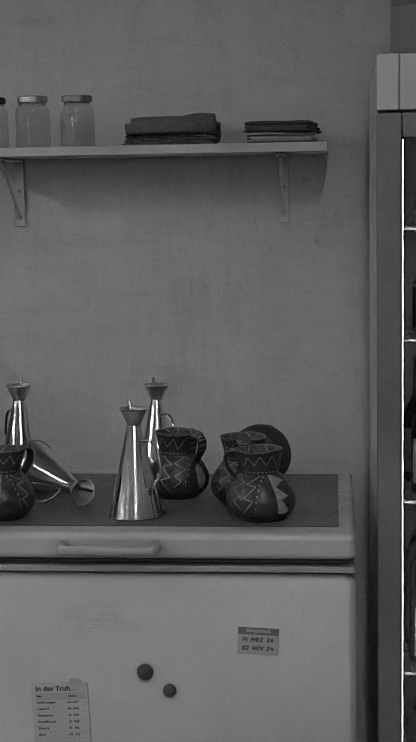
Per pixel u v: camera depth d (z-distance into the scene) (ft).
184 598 8.614
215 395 10.739
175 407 10.777
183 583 8.603
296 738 8.662
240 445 9.118
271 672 8.624
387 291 8.509
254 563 8.626
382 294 8.514
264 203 10.529
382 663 8.793
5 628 8.737
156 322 10.709
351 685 8.598
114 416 10.826
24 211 10.672
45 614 8.703
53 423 10.874
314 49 10.360
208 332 10.684
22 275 10.754
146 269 10.666
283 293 10.599
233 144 9.703
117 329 10.742
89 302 10.735
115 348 10.761
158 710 8.716
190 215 10.588
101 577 8.662
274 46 10.382
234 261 10.601
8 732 8.818
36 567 8.682
